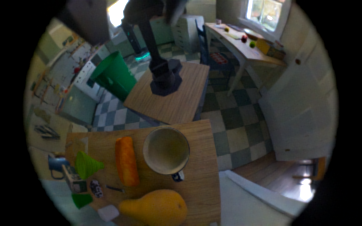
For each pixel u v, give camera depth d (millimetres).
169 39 2046
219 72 1380
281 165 607
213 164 190
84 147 249
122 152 183
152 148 172
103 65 1048
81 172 122
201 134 228
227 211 205
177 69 551
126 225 94
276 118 738
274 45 473
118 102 1511
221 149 954
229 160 878
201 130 232
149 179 190
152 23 1507
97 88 1531
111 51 1898
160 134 176
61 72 639
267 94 861
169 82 472
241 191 334
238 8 718
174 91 495
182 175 153
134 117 1309
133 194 168
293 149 411
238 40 683
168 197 119
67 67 791
